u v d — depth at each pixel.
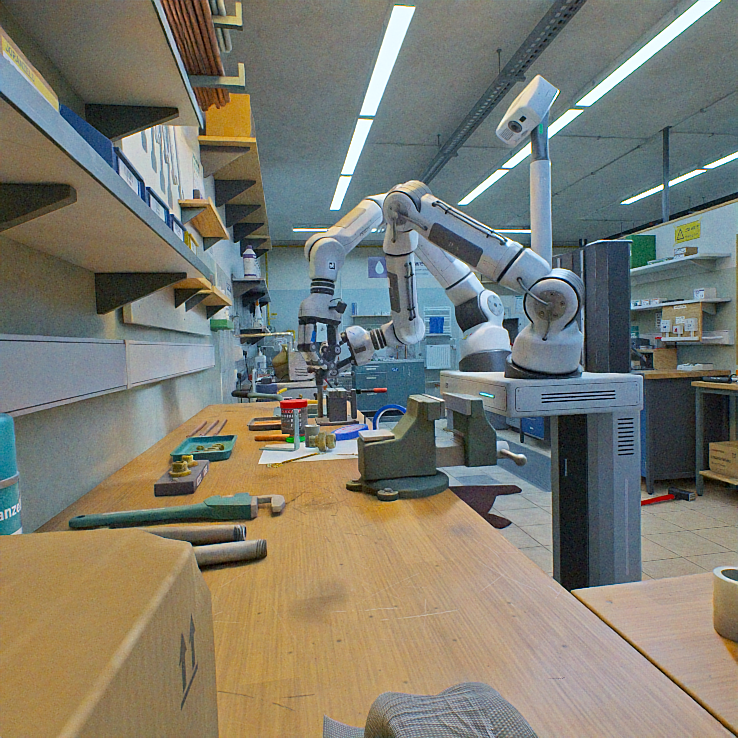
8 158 0.400
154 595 0.170
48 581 0.182
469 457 0.847
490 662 0.379
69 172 0.435
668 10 2.668
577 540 1.369
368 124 3.761
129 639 0.145
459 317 1.540
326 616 0.451
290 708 0.337
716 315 3.744
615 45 2.972
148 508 0.782
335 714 0.331
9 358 0.590
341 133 4.074
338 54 2.972
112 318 1.065
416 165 4.859
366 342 1.394
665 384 3.593
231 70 3.105
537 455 4.883
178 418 1.661
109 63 0.827
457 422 0.892
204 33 1.612
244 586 0.514
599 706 0.330
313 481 0.908
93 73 0.855
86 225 0.615
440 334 8.439
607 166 5.063
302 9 2.567
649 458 3.554
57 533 0.231
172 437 1.425
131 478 0.973
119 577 0.184
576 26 2.779
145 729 0.151
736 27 2.836
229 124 2.309
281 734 0.315
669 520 3.059
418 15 2.643
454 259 1.480
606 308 1.242
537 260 1.080
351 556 0.578
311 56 2.984
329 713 0.332
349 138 4.117
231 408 2.089
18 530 0.368
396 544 0.609
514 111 1.267
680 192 6.065
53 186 0.462
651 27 2.801
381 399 7.834
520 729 0.225
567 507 1.413
